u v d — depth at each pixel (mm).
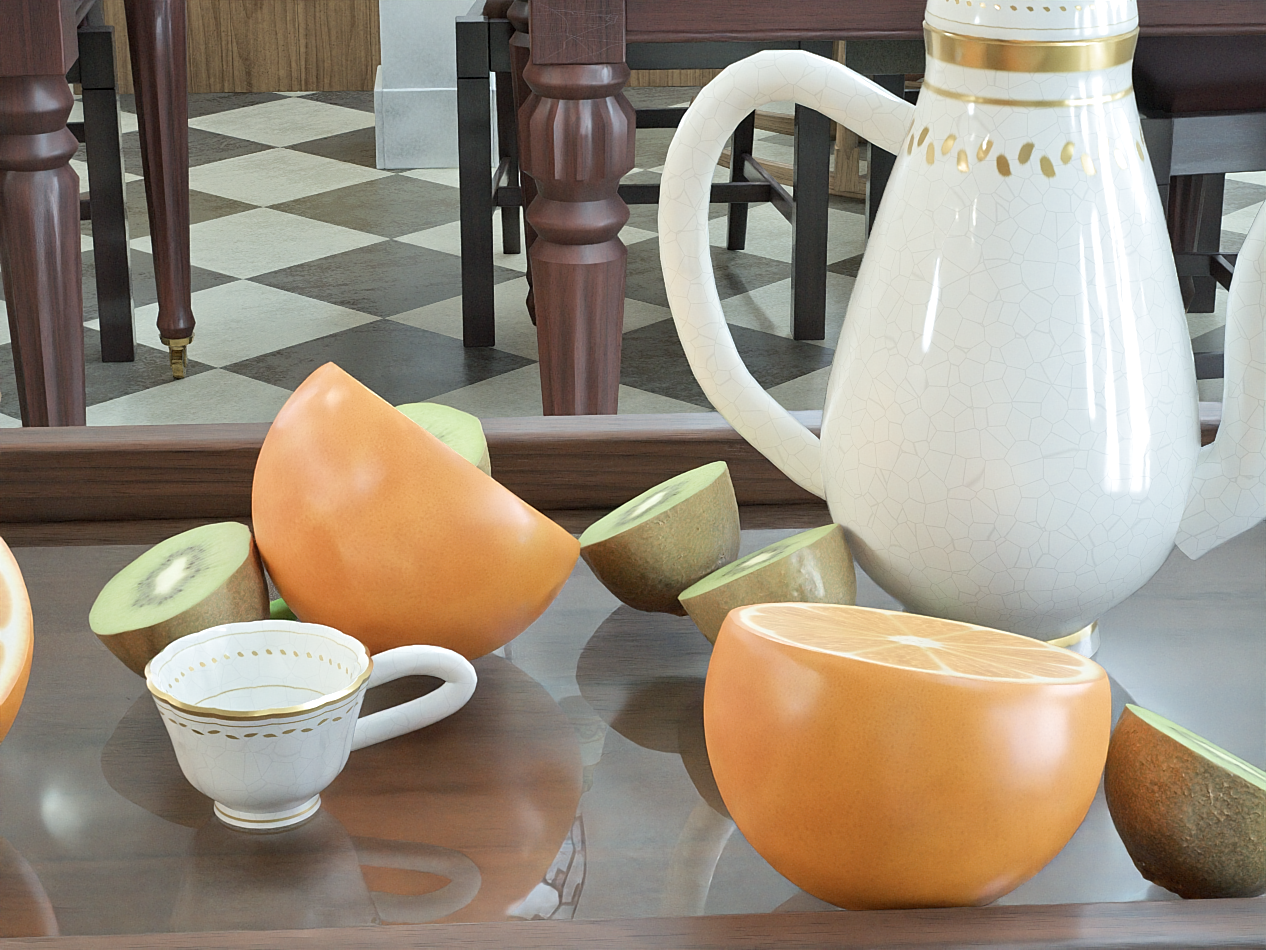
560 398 2440
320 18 5107
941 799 596
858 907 626
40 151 2301
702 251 796
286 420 759
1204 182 3483
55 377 2386
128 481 926
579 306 2397
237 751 673
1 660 680
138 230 4166
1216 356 3006
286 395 3389
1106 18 723
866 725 596
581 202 2369
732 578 760
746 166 3912
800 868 621
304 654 717
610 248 2394
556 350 2422
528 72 2345
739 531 825
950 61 734
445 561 737
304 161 4605
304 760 680
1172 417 751
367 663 693
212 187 4429
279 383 3435
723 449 935
